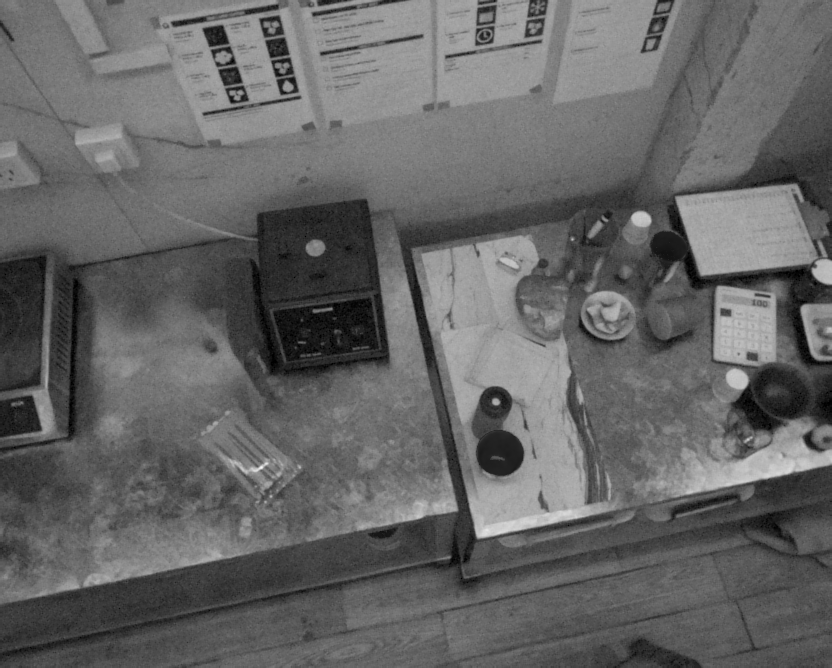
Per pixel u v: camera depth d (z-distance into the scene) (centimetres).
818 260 147.3
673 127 154.3
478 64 132.0
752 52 127.0
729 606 200.7
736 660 194.7
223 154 140.3
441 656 197.1
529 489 136.4
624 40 133.8
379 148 147.7
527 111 146.5
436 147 151.0
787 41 126.2
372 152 148.4
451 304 154.1
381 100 135.4
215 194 150.6
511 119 147.7
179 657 198.7
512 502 135.4
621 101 149.5
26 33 108.7
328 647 198.8
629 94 148.0
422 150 151.0
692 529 210.1
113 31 111.3
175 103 126.5
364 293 135.2
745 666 194.0
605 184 176.7
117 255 162.9
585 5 124.6
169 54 115.4
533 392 143.6
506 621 200.5
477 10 121.0
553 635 198.6
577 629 199.1
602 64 138.3
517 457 133.4
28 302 144.8
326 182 154.1
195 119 130.6
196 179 145.3
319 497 136.9
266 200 155.6
